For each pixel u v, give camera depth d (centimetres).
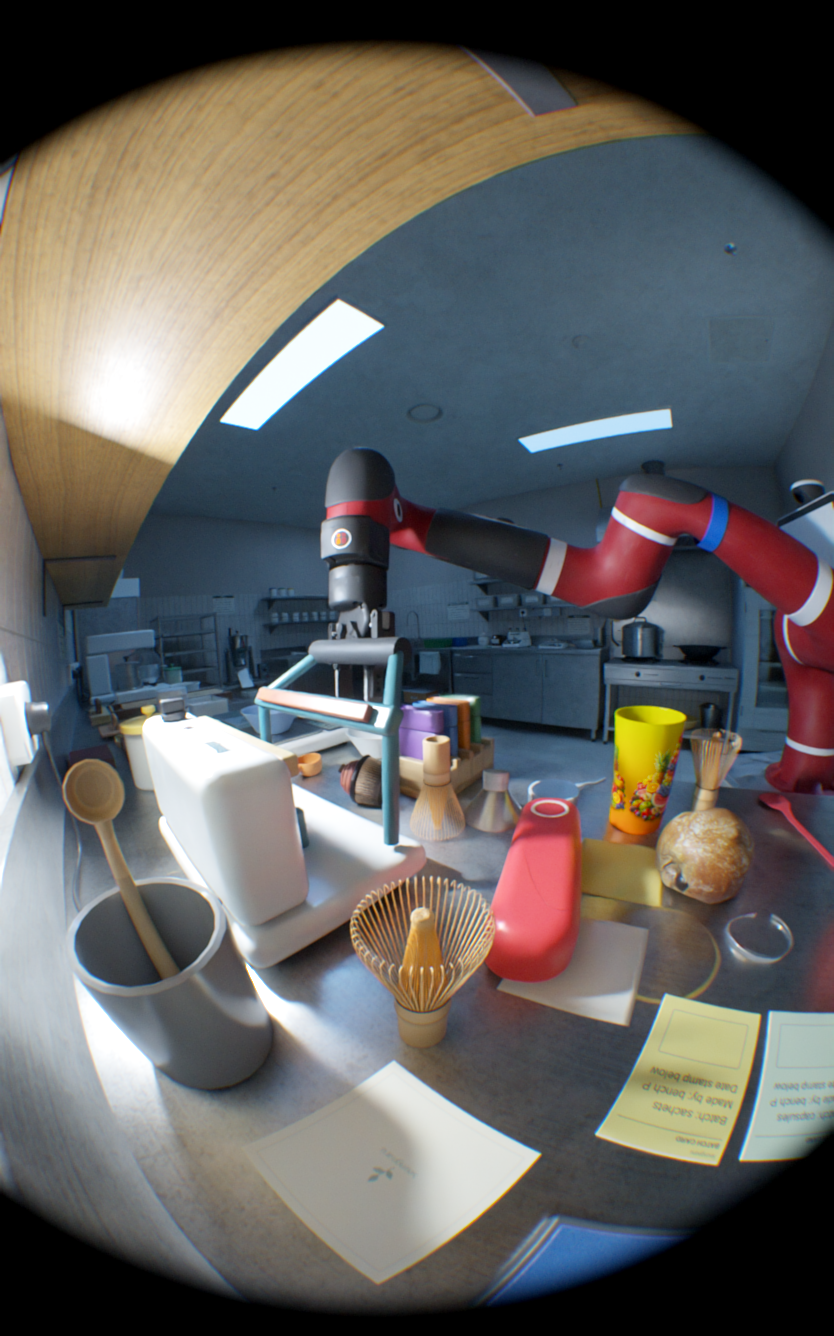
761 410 104.9
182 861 27.0
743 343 63.0
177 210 5.2
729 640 234.4
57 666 80.4
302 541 473.4
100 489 36.3
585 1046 10.6
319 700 32.2
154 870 29.3
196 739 24.3
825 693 32.0
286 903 20.2
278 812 19.9
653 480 33.7
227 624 405.9
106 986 7.6
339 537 39.2
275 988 17.4
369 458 41.3
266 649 444.9
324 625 510.6
